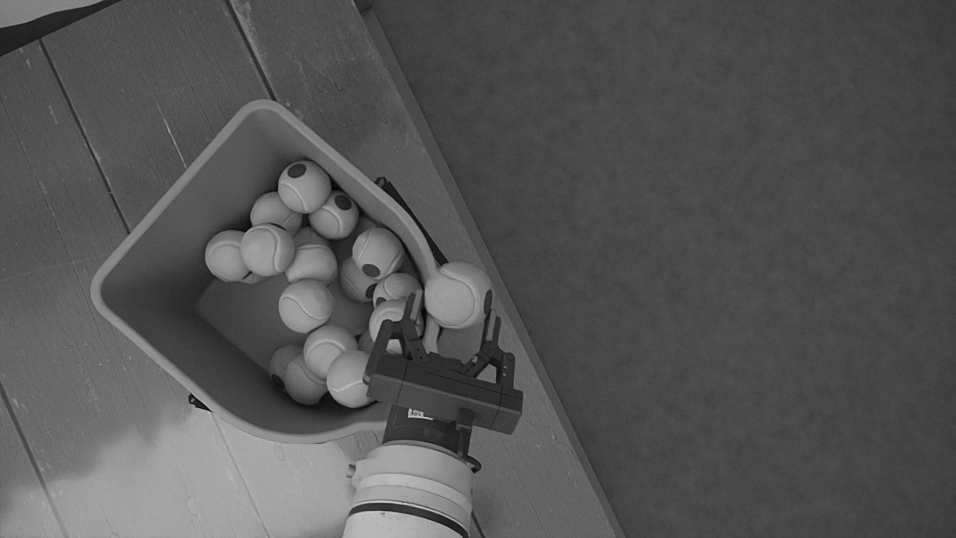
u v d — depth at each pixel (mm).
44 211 1122
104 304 852
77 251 1118
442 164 1921
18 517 1091
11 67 1137
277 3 1146
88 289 1115
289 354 1042
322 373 946
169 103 1135
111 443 1099
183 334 969
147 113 1133
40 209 1122
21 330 1110
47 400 1103
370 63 1141
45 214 1122
